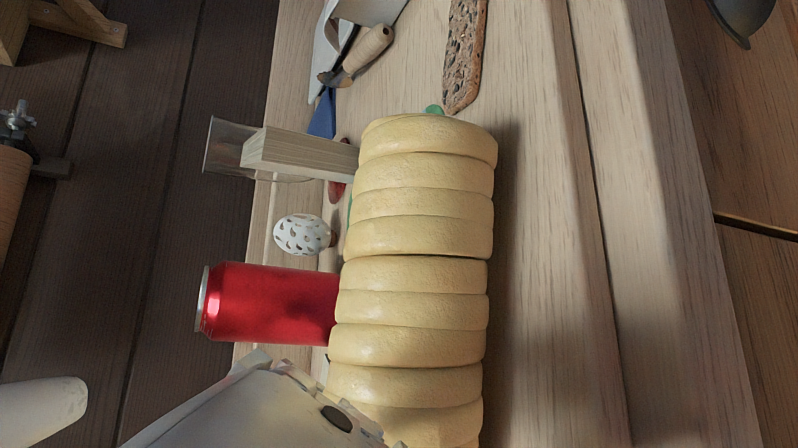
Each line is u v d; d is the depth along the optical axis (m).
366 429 0.102
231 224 0.699
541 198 0.205
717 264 0.176
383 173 0.204
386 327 0.186
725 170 0.227
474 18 0.272
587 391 0.166
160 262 0.642
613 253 0.187
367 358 0.186
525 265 0.208
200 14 0.784
